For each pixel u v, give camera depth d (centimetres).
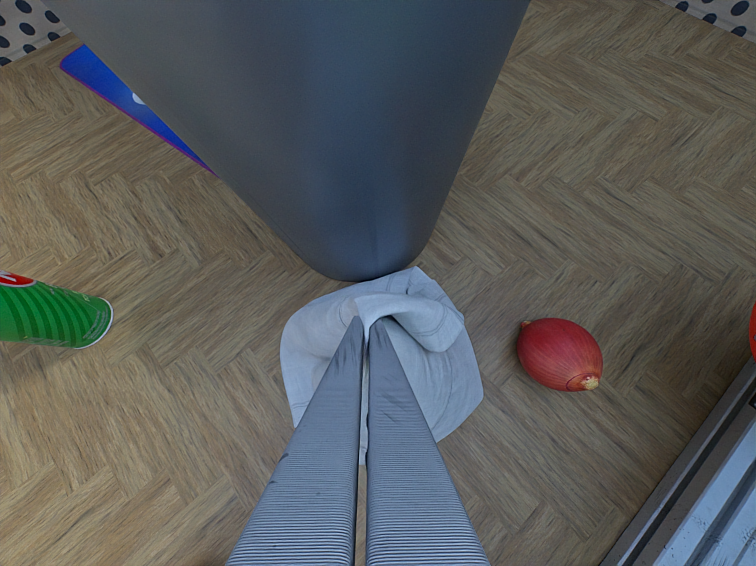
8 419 32.4
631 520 26.6
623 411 29.6
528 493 27.7
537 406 30.2
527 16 51.1
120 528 28.4
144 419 31.7
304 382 31.9
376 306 10.8
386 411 6.4
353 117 11.6
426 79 11.2
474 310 33.9
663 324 32.3
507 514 27.2
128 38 9.1
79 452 30.9
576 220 37.2
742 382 29.0
